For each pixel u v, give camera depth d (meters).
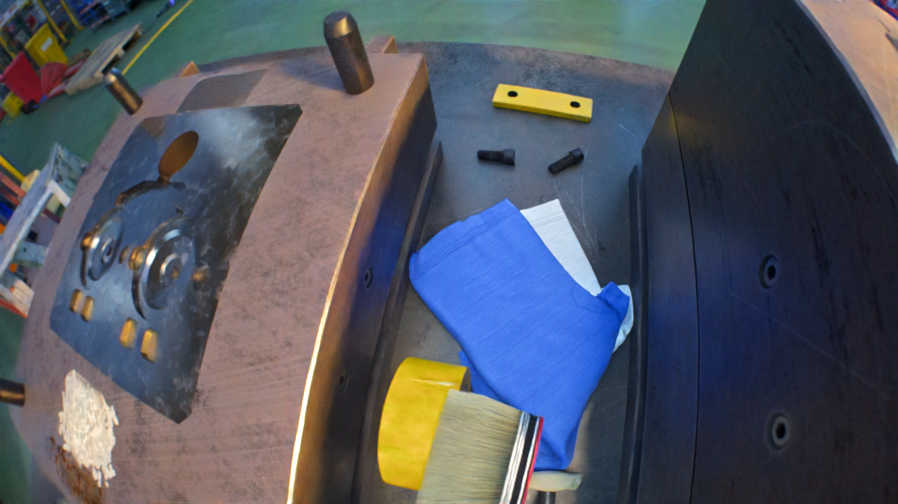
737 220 0.189
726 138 0.206
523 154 0.465
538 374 0.324
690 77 0.264
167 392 0.177
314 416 0.197
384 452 0.223
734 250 0.189
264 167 0.259
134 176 0.259
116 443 0.151
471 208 0.429
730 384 0.170
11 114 2.017
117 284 0.207
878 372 0.076
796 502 0.094
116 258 0.223
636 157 0.470
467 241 0.401
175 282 0.223
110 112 1.631
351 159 0.261
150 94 0.321
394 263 0.334
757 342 0.153
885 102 0.087
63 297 0.194
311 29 1.801
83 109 1.724
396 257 0.337
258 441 0.173
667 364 0.261
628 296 0.375
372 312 0.290
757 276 0.163
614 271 0.400
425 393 0.244
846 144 0.101
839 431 0.086
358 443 0.289
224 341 0.198
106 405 0.162
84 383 0.164
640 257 0.376
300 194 0.247
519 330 0.350
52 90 1.964
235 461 0.165
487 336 0.345
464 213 0.426
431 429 0.228
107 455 0.143
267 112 0.287
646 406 0.285
